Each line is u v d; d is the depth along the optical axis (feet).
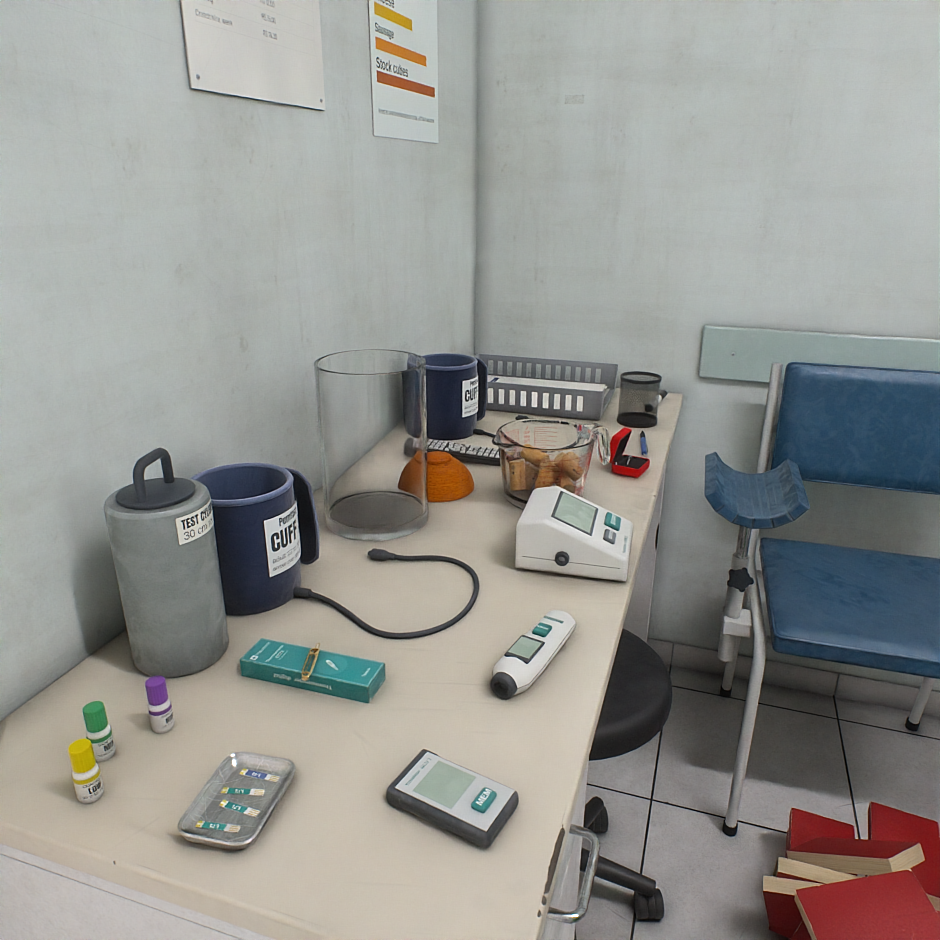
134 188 2.493
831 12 4.668
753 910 4.410
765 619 6.222
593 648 2.607
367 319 4.250
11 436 2.167
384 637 2.659
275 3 3.069
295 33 3.227
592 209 5.522
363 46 3.826
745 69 4.916
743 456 5.807
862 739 5.768
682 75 5.041
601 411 5.059
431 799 1.892
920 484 5.046
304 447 3.758
